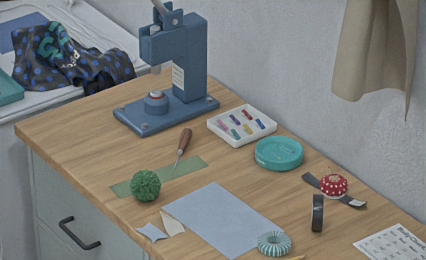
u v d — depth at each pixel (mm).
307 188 2406
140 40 2512
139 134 2543
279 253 2228
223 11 2666
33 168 2636
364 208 2355
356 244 2264
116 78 2770
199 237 2279
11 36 2795
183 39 2528
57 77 2745
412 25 2095
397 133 2331
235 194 2388
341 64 2178
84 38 2920
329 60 2424
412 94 2259
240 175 2439
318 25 2415
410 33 2098
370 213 2342
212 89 2701
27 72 2751
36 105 2691
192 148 2515
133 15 2985
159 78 2737
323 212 2344
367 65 2206
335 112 2465
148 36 2516
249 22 2601
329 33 2396
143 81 2726
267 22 2549
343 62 2172
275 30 2536
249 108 2621
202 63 2589
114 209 2346
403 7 2052
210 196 2382
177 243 2264
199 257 2232
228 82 2744
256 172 2448
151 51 2491
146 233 2280
